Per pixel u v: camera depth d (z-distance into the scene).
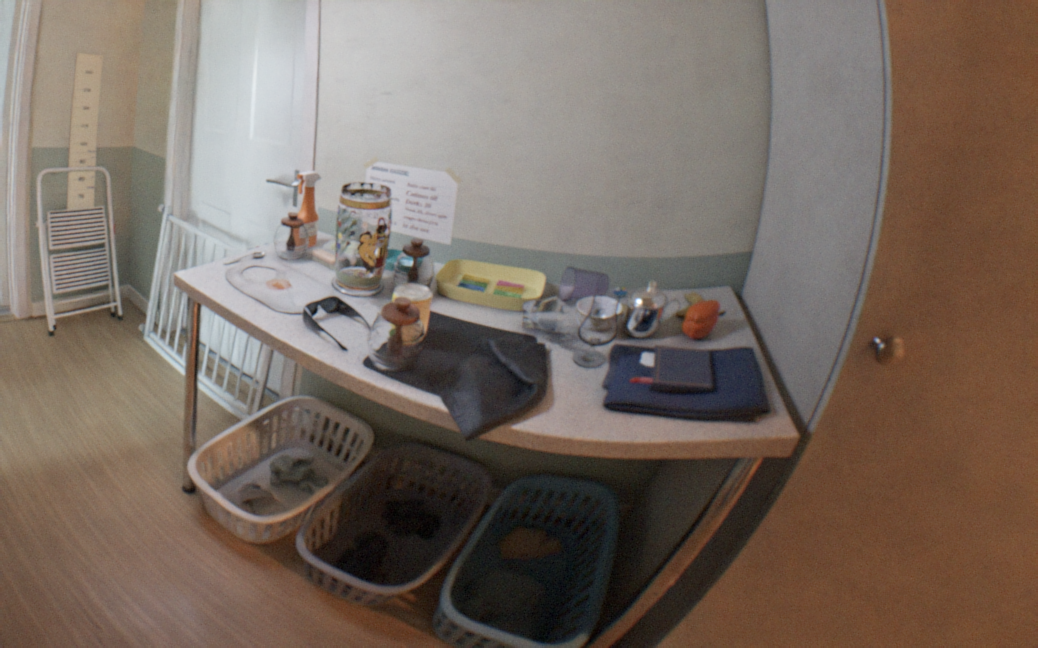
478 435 0.299
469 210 0.911
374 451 0.813
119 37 2.257
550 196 0.766
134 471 0.759
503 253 0.810
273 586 0.299
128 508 0.583
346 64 1.308
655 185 0.578
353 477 0.612
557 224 0.733
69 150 1.954
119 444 0.881
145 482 0.714
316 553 0.418
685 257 0.458
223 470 0.808
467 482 0.522
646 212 0.576
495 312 0.620
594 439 0.193
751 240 0.326
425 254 0.773
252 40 1.773
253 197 1.592
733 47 0.490
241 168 1.676
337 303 0.712
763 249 0.265
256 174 1.606
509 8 0.947
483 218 0.877
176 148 1.914
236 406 1.124
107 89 2.164
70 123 1.986
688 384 0.162
